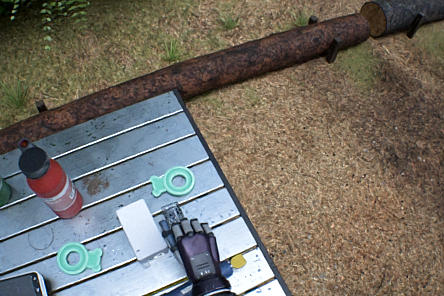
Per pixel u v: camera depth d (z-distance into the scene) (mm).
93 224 711
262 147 1697
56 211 675
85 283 646
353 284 1371
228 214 740
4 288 570
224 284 530
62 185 619
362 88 1935
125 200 744
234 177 1608
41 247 676
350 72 1994
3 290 567
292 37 1849
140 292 646
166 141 825
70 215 702
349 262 1421
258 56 1783
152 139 826
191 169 790
